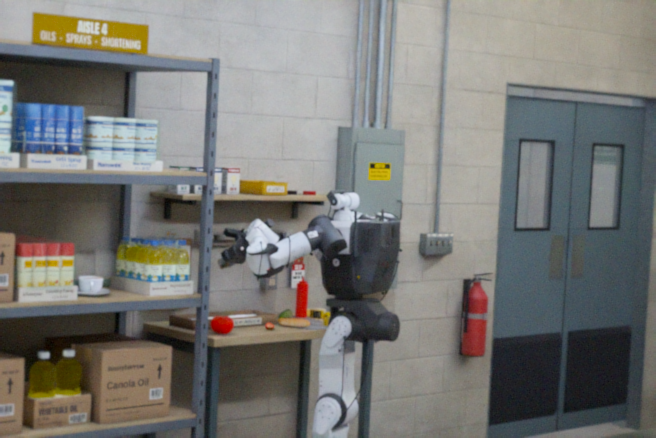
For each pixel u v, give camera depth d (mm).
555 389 8183
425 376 7294
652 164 8613
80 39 4973
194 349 5767
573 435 8441
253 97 6345
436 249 7193
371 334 5559
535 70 7723
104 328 5883
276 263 5344
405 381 7192
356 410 5696
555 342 8148
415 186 7130
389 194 6833
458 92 7299
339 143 6714
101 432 5169
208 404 5691
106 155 5130
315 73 6595
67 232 5721
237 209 6332
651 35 8460
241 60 6280
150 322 6005
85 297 5153
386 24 6811
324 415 5608
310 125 6599
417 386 7258
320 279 6722
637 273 8696
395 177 6853
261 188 6142
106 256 5862
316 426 5625
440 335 7350
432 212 7233
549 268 8077
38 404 5052
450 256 7356
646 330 8661
